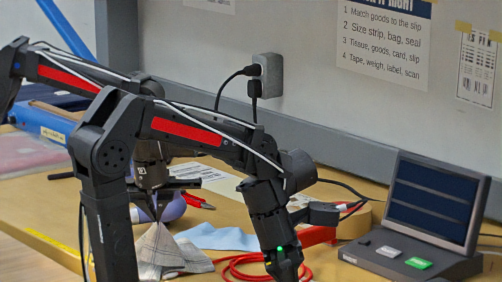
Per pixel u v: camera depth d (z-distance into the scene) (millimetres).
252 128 2084
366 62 3061
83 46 3321
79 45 3319
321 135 3154
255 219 2154
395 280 2510
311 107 3236
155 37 3684
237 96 3449
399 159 2656
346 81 3125
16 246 2695
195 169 3187
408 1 2929
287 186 2140
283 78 3297
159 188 2497
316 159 3182
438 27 2876
